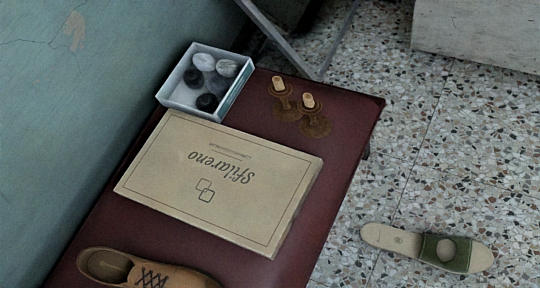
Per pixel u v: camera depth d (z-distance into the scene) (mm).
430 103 1600
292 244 1070
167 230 1132
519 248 1343
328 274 1403
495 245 1358
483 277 1325
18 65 949
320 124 1178
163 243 1119
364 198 1490
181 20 1405
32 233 1142
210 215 1090
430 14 1438
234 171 1131
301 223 1089
